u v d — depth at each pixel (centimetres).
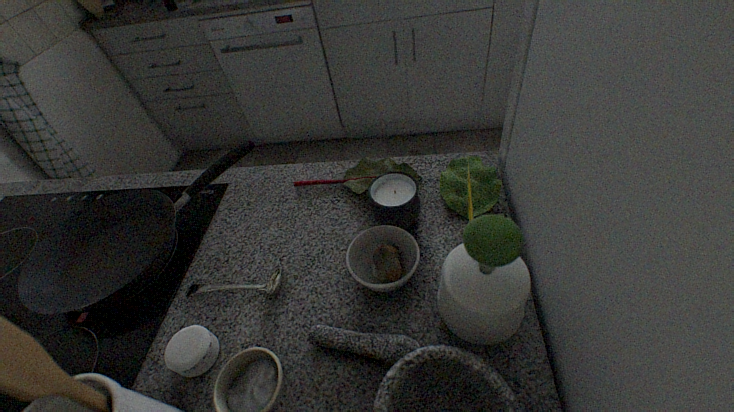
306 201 66.6
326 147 227.4
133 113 205.4
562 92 37.5
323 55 180.8
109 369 48.9
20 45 148.1
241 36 176.5
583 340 35.0
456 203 58.5
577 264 35.6
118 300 56.2
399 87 192.8
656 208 23.2
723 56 17.7
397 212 54.6
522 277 37.7
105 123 186.7
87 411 36.5
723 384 18.5
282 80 193.1
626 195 26.6
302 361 46.3
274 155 229.7
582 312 34.9
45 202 77.5
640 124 24.5
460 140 212.6
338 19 167.6
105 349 51.1
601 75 29.5
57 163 152.6
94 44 182.3
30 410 32.2
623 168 26.8
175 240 63.9
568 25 35.4
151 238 64.4
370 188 56.7
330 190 67.7
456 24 165.7
